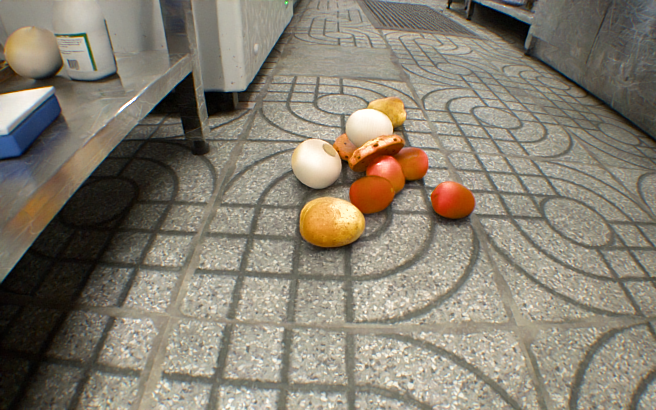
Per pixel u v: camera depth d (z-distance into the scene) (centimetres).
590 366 33.2
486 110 85.8
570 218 53.2
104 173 56.9
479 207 54.0
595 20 95.7
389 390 31.7
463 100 89.9
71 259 41.5
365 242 47.0
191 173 57.5
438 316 38.4
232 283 40.6
